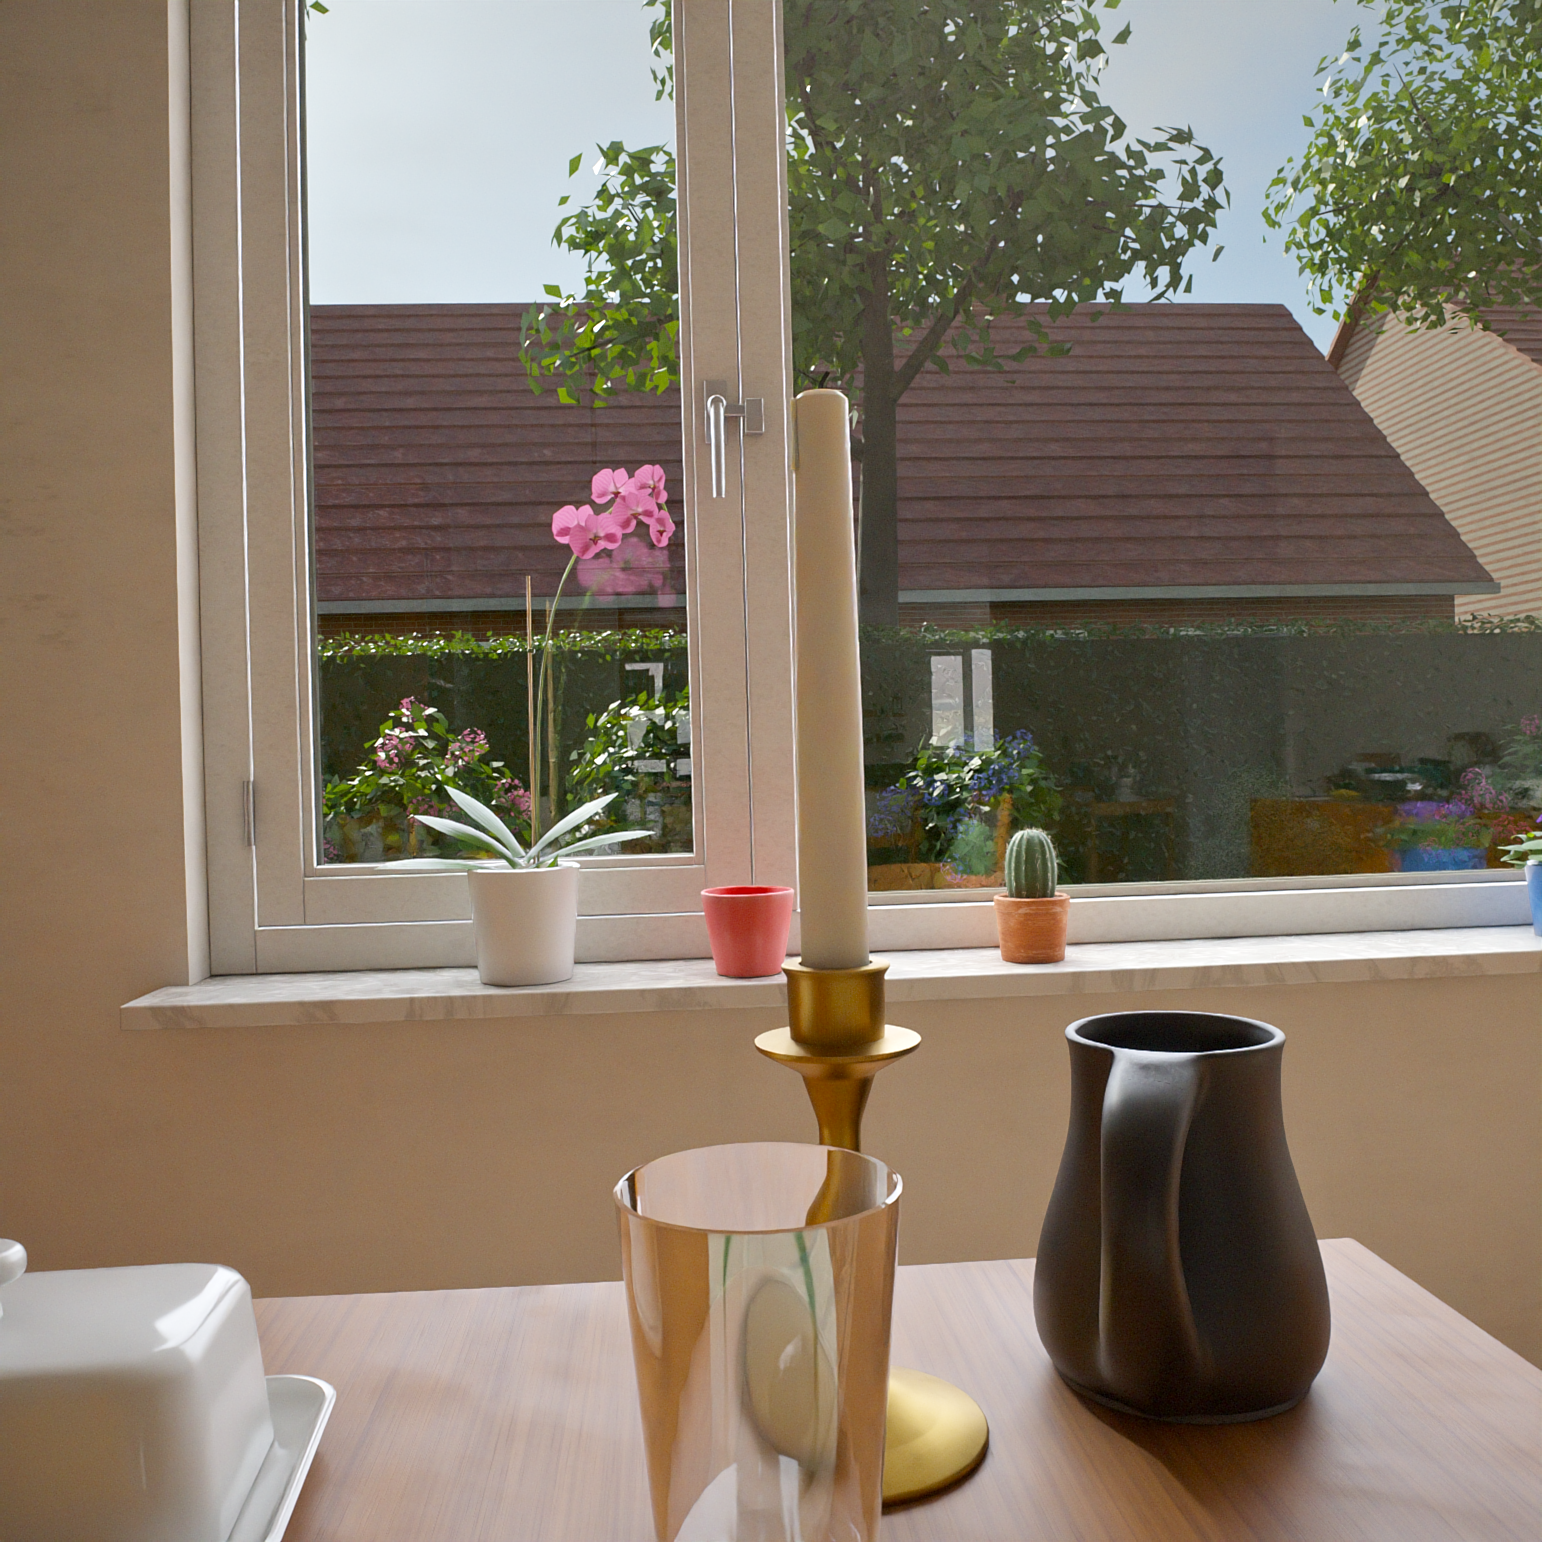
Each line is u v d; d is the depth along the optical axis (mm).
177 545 1571
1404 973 1548
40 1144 1559
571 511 1511
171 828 1569
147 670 1566
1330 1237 1677
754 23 1687
